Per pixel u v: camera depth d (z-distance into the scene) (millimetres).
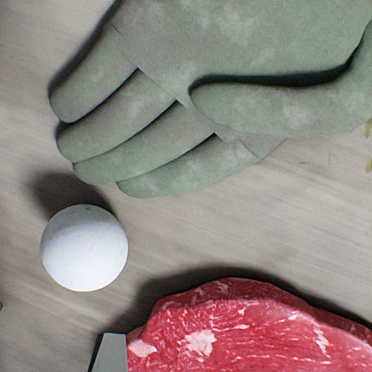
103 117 200
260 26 164
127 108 194
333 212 209
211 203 223
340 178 200
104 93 196
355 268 222
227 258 238
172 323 248
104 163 215
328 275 228
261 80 176
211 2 163
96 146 210
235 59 174
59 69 205
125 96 192
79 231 210
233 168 201
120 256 220
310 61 168
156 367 274
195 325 244
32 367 346
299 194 209
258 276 239
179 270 250
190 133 195
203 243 237
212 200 222
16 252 277
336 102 165
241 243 231
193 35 174
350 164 195
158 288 261
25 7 193
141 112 194
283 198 212
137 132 203
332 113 167
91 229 212
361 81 162
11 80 214
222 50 174
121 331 291
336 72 168
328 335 227
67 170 234
